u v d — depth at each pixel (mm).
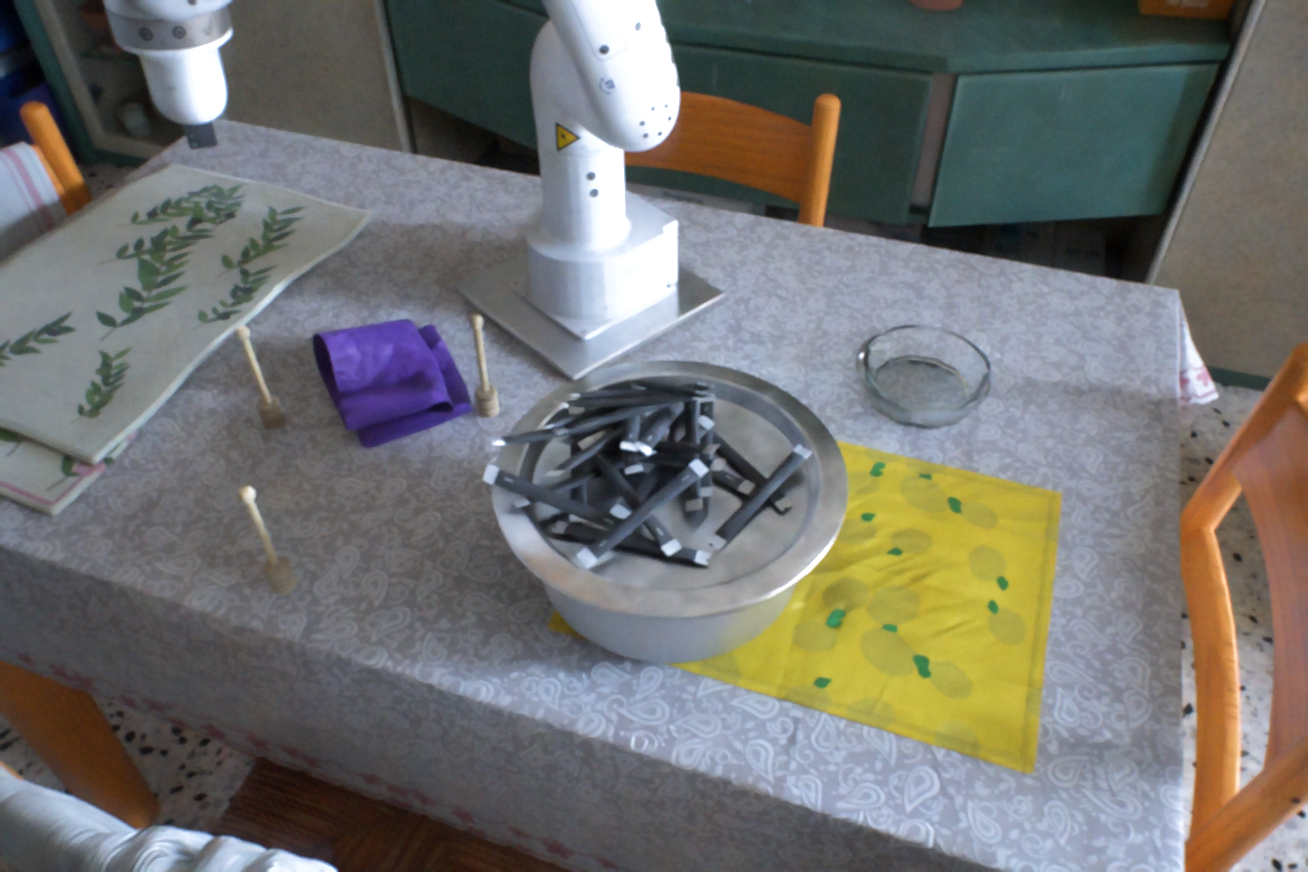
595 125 844
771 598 729
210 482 902
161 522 868
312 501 884
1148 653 761
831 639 773
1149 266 2048
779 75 1822
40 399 972
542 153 960
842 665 757
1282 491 882
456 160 2696
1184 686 1630
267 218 1194
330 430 949
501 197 1245
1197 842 797
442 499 884
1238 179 1872
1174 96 1793
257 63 2472
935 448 922
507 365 1014
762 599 672
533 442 778
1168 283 2045
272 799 1028
